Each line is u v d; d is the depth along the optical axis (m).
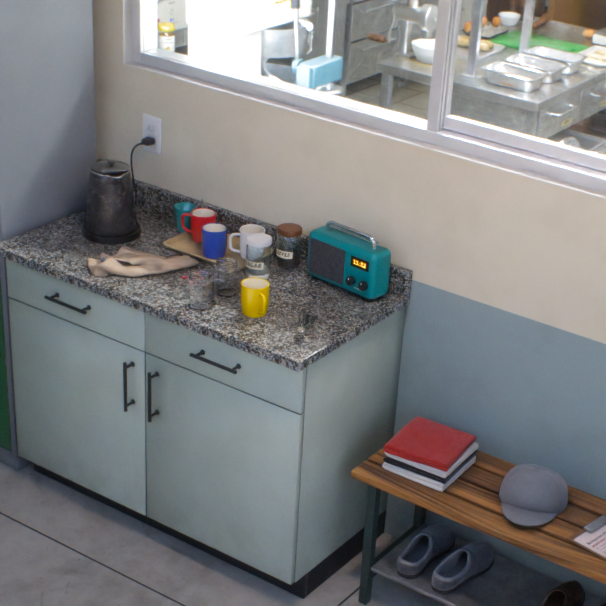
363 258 3.932
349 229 3.979
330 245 3.995
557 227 3.697
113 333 4.072
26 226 4.301
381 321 3.985
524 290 3.832
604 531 3.761
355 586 4.226
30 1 4.009
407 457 3.890
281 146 4.118
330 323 3.862
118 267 4.041
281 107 4.063
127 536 4.373
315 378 3.771
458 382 4.084
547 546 3.690
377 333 3.988
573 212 3.653
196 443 4.052
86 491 4.549
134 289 3.968
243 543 4.104
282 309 3.919
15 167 4.178
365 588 4.119
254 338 3.751
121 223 4.223
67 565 4.221
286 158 4.125
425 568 4.095
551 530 3.757
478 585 4.044
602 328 3.738
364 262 3.933
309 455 3.888
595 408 3.849
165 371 4.008
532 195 3.703
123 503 4.351
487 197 3.784
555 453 3.985
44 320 4.226
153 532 4.401
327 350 3.751
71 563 4.231
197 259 4.180
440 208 3.884
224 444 3.986
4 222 4.216
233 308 3.903
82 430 4.327
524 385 3.955
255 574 4.234
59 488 4.582
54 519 4.427
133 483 4.286
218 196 4.335
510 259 3.819
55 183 4.346
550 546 3.691
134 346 4.042
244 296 3.832
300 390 3.735
